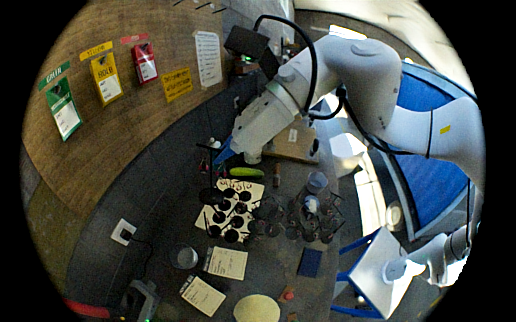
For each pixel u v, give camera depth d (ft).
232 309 0.945
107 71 0.493
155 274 1.127
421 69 1.464
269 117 0.539
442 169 1.340
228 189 1.981
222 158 0.747
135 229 1.182
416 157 2.660
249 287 1.144
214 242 1.532
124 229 0.993
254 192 2.059
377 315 0.536
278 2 4.477
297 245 1.478
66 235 0.307
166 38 0.937
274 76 0.527
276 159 2.566
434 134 0.212
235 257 1.400
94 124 0.607
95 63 0.354
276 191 2.068
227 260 1.371
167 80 1.244
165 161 1.656
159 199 1.624
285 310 0.917
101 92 0.523
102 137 0.716
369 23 10.227
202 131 2.351
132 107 0.948
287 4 7.552
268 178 2.252
